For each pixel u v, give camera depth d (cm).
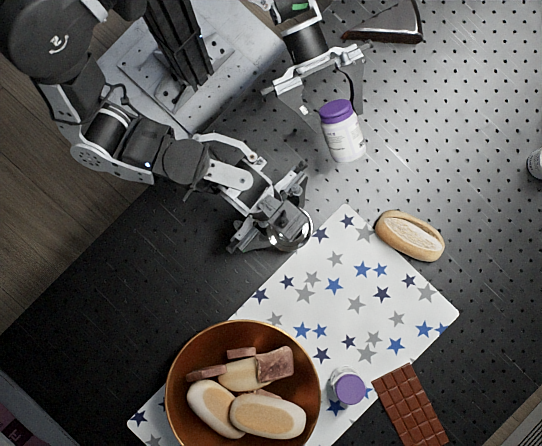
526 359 124.1
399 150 125.0
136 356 124.2
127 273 124.5
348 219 124.3
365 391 115.3
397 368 123.4
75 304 124.4
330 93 125.2
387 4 125.5
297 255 124.2
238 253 124.6
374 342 123.8
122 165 96.0
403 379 123.0
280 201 104.3
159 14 99.9
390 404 123.0
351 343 123.8
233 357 116.4
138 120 99.2
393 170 124.9
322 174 124.9
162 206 124.8
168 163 94.2
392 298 124.0
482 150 124.9
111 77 150.4
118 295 124.4
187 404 119.0
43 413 186.4
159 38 118.0
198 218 124.7
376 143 125.0
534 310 124.3
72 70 83.6
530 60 125.3
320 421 123.5
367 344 123.8
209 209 124.8
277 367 113.6
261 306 124.0
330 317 123.9
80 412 124.0
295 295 124.0
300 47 100.2
